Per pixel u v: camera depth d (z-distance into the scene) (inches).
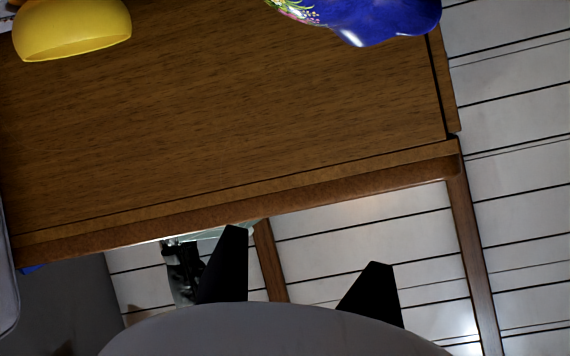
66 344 49.18
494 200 51.05
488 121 50.10
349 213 53.36
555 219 50.45
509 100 49.56
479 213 51.44
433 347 4.19
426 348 4.11
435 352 4.14
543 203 50.41
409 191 52.15
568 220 50.29
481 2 48.72
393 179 34.25
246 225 41.89
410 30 17.57
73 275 52.28
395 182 34.26
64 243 38.48
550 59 48.52
